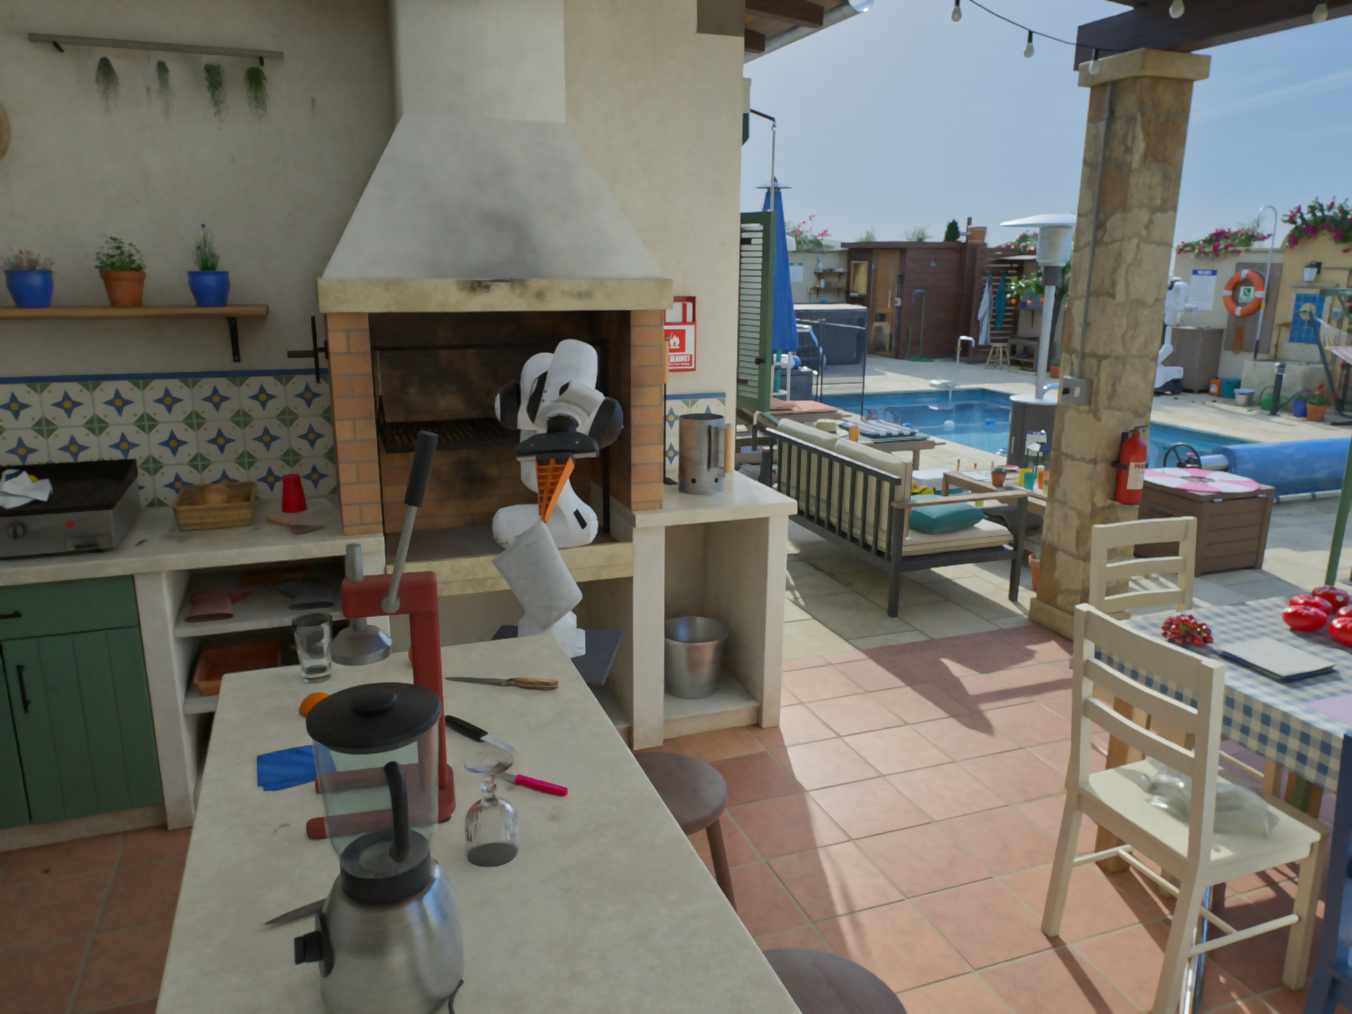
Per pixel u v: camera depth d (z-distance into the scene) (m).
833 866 2.934
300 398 3.490
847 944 2.602
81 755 2.936
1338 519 4.780
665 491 3.704
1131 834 2.393
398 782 1.013
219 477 3.458
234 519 3.171
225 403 3.408
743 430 10.412
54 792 2.934
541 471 1.648
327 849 1.451
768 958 1.605
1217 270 13.538
